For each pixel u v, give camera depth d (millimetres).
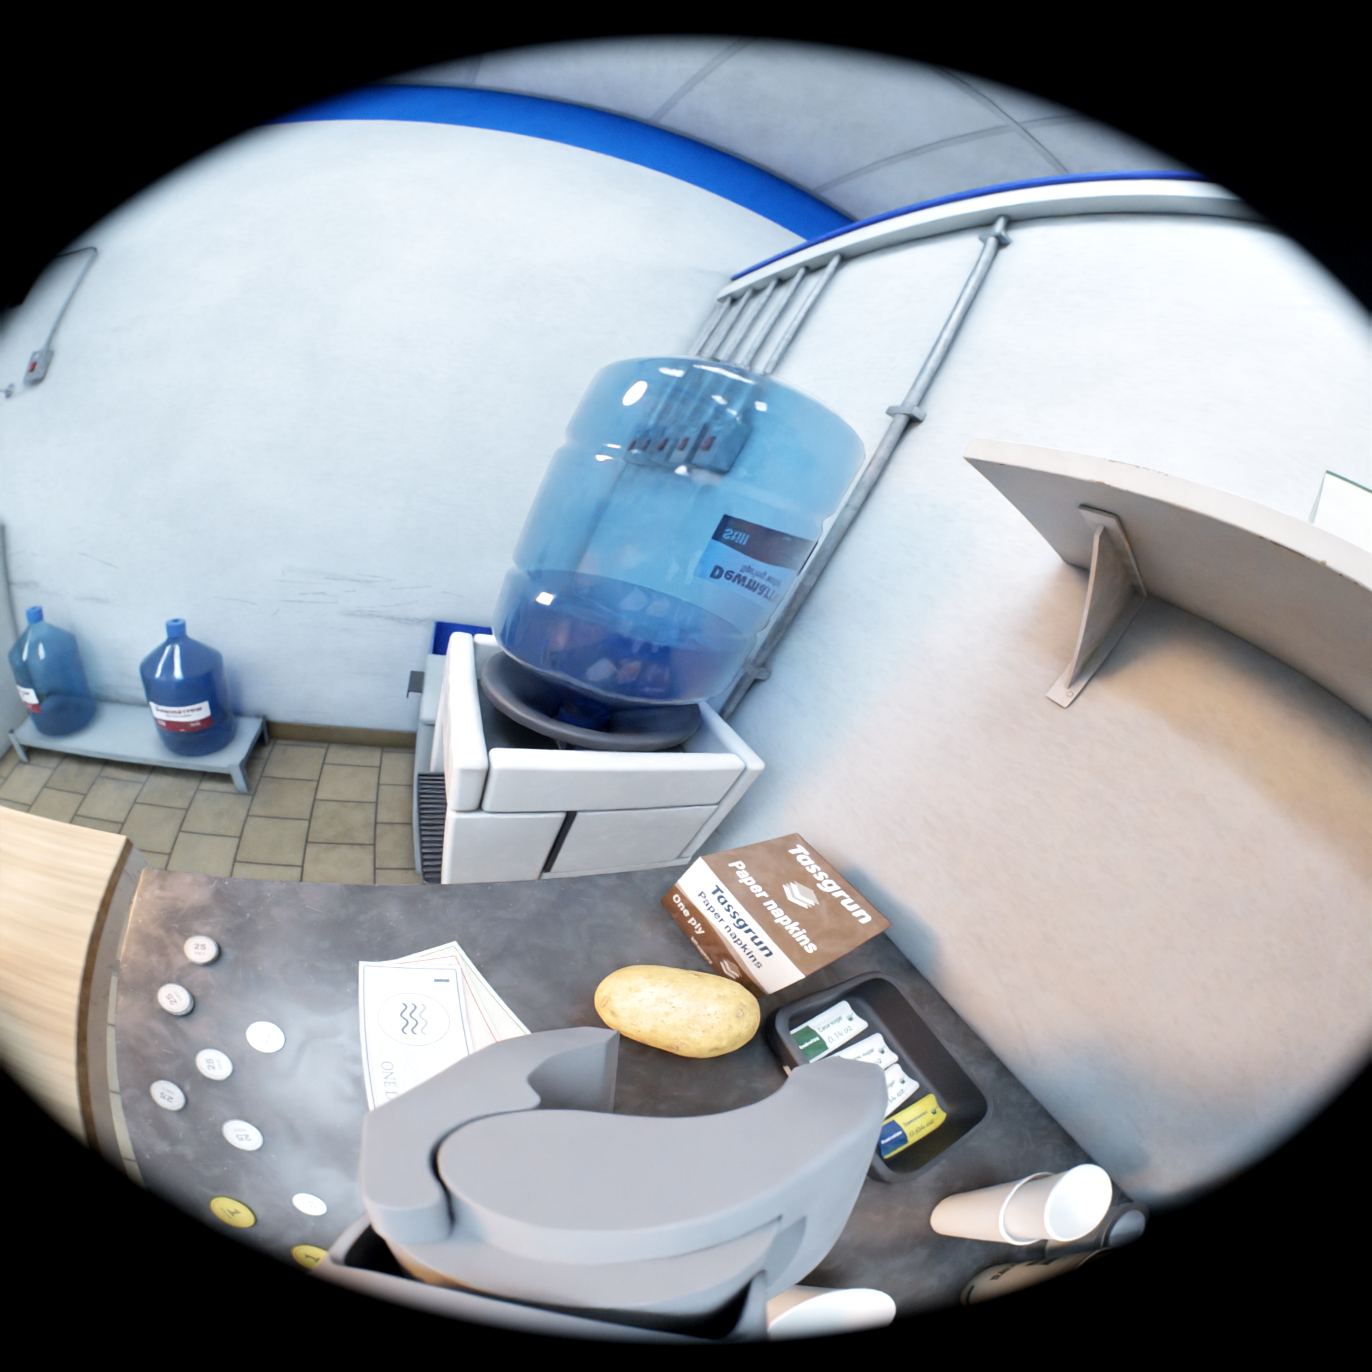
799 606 549
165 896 159
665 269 762
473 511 1115
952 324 331
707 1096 181
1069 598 294
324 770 1250
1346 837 80
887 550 456
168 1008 92
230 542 842
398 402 820
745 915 275
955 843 351
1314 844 102
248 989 141
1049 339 254
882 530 462
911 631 425
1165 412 188
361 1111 102
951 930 327
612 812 446
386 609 1192
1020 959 264
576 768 384
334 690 1273
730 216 638
